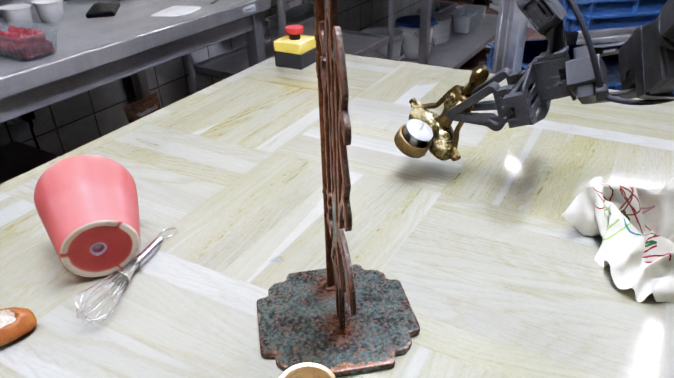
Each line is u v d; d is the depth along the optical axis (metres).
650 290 0.533
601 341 0.486
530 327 0.502
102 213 0.542
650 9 1.159
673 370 0.456
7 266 0.601
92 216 0.536
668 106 0.942
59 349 0.494
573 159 0.784
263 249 0.616
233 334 0.504
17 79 1.011
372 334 0.490
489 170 0.762
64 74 1.089
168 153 0.834
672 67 0.481
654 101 0.540
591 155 0.793
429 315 0.519
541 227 0.640
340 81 0.341
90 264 0.565
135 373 0.468
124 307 0.540
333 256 0.487
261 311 0.519
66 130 1.838
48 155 1.424
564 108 0.946
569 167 0.763
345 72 0.341
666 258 0.545
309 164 0.791
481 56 3.884
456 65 3.094
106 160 0.597
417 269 0.579
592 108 0.943
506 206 0.681
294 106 0.987
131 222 0.563
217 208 0.694
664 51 0.486
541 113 0.624
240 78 1.128
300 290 0.543
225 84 1.098
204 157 0.819
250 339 0.498
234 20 1.473
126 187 0.593
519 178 0.740
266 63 1.211
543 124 0.891
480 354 0.476
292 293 0.540
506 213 0.667
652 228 0.621
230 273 0.581
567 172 0.751
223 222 0.666
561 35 0.598
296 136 0.875
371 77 1.112
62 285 0.571
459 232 0.635
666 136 0.841
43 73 1.051
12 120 1.643
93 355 0.487
